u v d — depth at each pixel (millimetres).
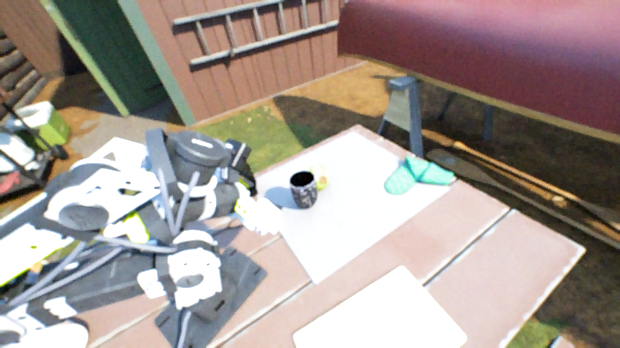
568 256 488
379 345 412
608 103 793
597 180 1527
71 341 443
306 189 586
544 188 1531
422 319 433
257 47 2763
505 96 1036
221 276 463
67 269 355
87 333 491
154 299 527
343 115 2553
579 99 846
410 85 1428
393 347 407
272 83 3091
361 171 749
